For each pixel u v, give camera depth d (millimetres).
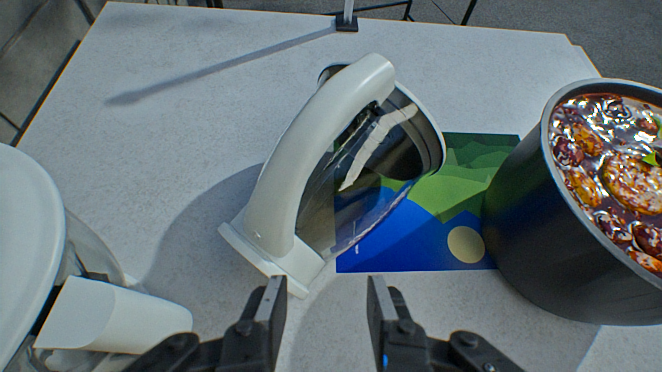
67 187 523
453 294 498
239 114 645
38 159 544
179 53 721
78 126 589
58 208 230
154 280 462
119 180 540
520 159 431
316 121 298
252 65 725
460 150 656
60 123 588
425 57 807
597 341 482
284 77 715
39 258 209
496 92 765
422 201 582
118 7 786
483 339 97
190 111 636
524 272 436
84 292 215
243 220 364
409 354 90
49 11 723
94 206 511
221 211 531
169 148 585
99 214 505
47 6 717
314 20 841
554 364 459
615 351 477
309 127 298
